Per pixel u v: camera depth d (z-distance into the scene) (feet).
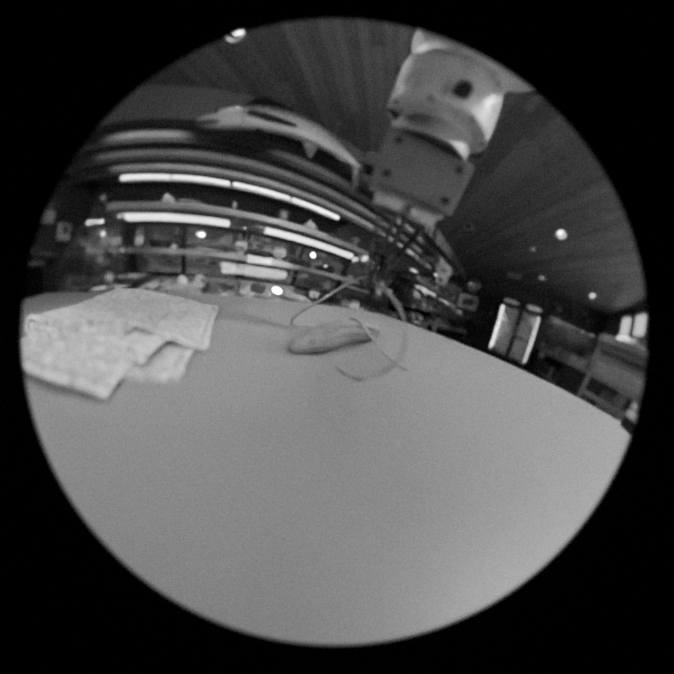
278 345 0.598
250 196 7.605
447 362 0.826
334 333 0.608
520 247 5.152
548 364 4.150
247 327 0.710
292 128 2.339
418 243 9.864
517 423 0.286
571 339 4.869
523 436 0.226
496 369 0.885
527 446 0.187
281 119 1.990
